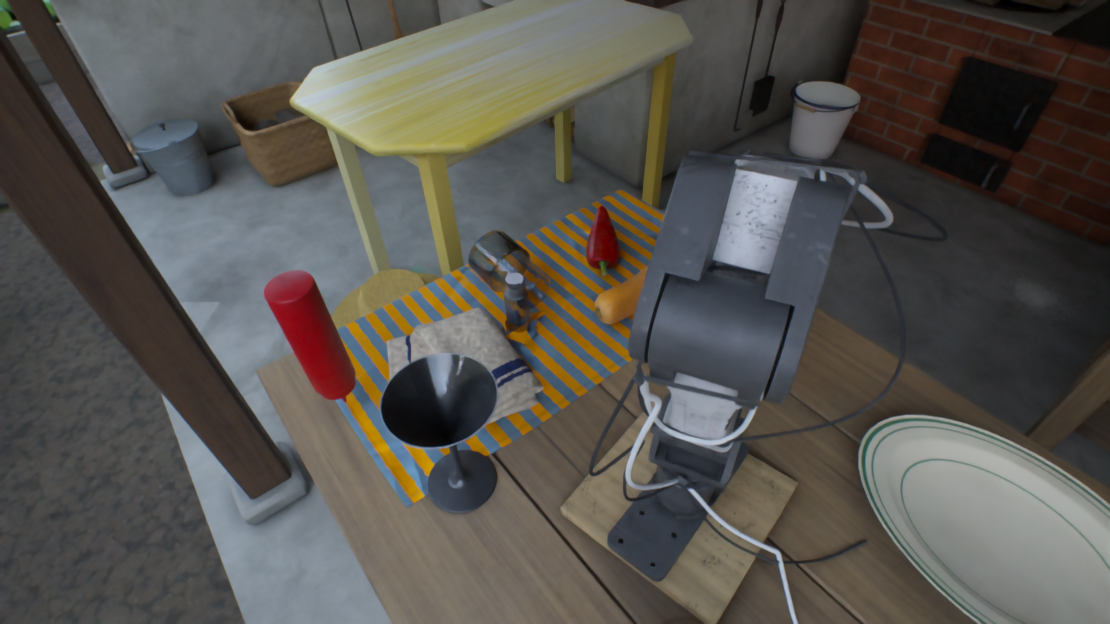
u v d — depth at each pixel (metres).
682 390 0.377
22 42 3.422
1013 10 2.135
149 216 2.449
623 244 0.988
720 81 2.419
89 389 1.769
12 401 1.741
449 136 1.303
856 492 0.652
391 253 2.213
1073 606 0.549
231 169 2.713
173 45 2.480
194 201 2.522
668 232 0.318
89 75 3.664
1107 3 2.189
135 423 1.672
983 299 1.947
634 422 0.711
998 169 2.295
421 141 1.290
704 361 0.312
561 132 2.372
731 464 0.551
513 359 0.775
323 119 1.395
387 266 2.026
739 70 2.461
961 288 1.989
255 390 1.748
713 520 0.618
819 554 0.603
